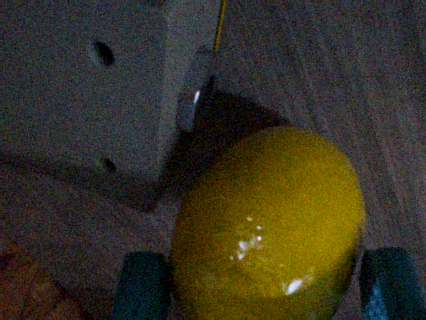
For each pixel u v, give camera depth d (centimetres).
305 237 11.6
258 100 15.7
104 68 11.0
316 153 12.9
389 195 16.9
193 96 12.2
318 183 12.3
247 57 14.7
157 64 10.4
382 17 12.5
